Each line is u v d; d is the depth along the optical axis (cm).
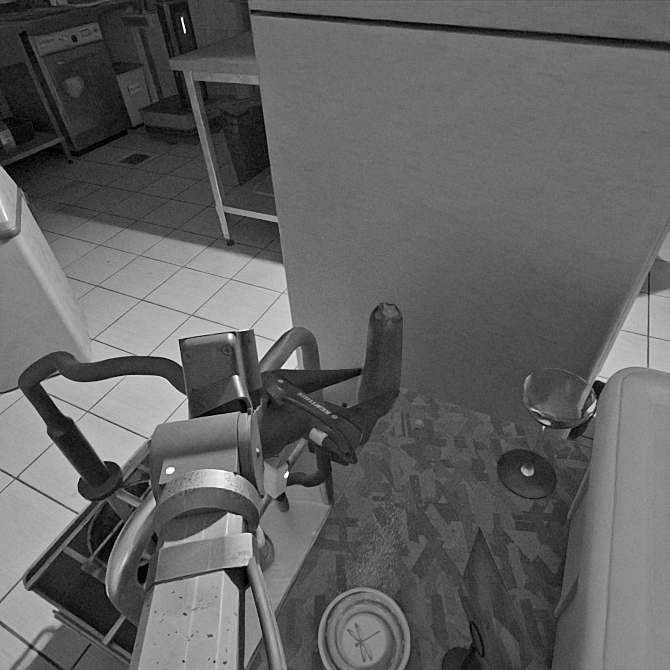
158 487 26.1
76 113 348.3
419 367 113.2
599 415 45.6
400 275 101.1
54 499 145.7
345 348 131.3
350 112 87.5
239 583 21.1
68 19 324.7
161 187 314.9
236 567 21.2
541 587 53.4
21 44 305.2
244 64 178.3
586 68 59.0
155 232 268.9
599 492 37.9
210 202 293.7
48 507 143.6
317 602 53.6
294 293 134.4
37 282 160.8
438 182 82.5
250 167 285.6
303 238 117.8
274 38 90.6
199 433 27.2
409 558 56.6
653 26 52.7
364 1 74.3
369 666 48.0
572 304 77.2
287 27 87.1
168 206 292.9
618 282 70.4
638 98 57.0
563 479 63.1
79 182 329.3
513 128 68.9
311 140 98.1
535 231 75.0
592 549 34.9
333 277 117.8
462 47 67.8
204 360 31.9
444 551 57.0
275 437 36.7
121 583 38.9
